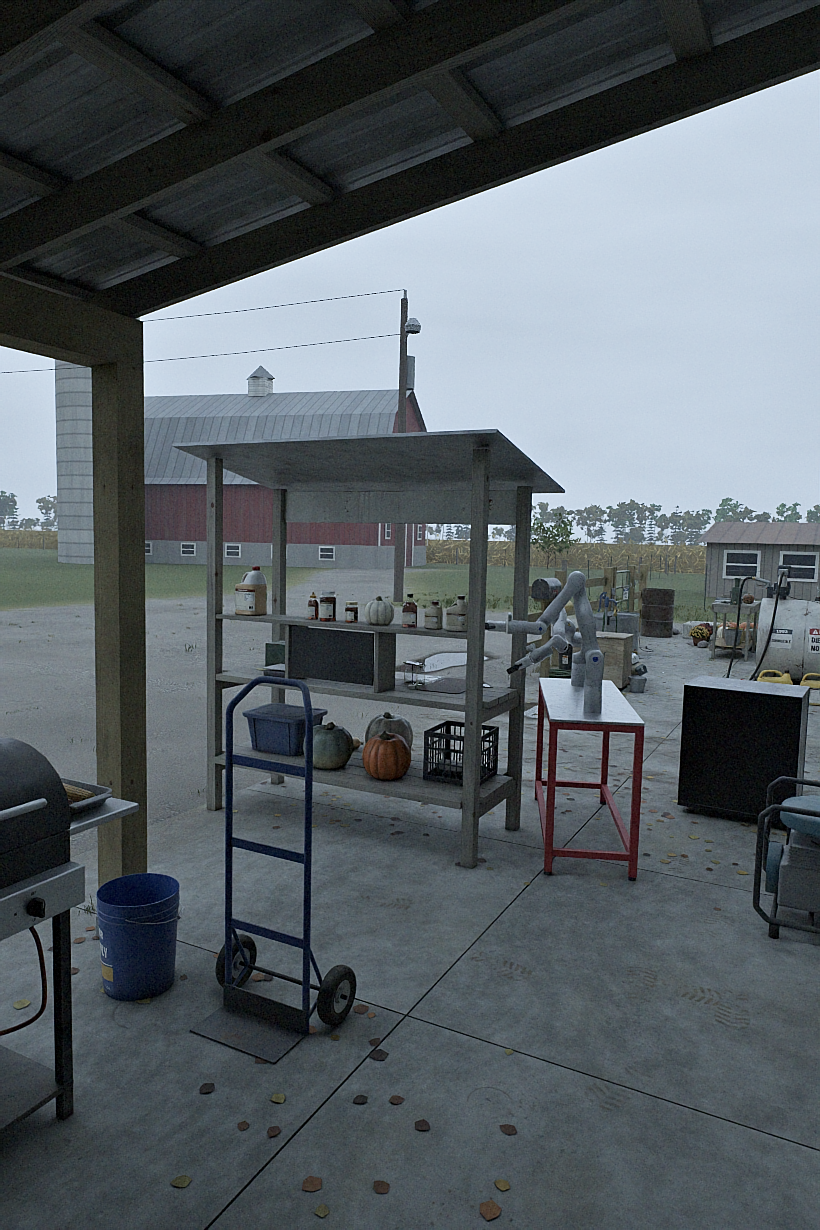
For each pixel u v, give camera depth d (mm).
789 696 4878
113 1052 2702
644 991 3145
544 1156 2288
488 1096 2530
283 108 2134
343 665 4576
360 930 3582
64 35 1700
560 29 2129
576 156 2422
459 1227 2045
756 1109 2499
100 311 3105
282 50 2085
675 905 3903
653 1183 2200
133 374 3267
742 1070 2684
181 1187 2150
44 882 2196
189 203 2789
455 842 4652
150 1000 3008
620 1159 2284
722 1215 2100
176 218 2882
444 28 1913
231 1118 2409
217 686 5028
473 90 2305
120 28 1944
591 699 4301
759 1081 2631
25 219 2613
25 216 2612
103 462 3262
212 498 4911
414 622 4445
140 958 2980
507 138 2484
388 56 1985
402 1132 2368
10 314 2777
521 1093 2547
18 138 2322
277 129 2148
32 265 3115
